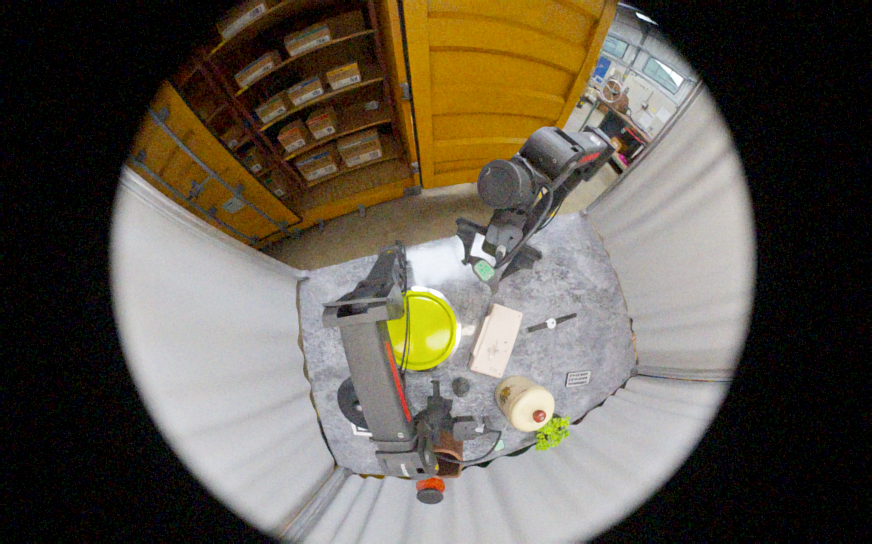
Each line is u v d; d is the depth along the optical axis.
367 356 0.172
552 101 0.734
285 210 1.223
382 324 0.200
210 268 0.233
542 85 0.657
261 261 0.392
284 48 1.138
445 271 0.601
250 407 0.204
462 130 0.997
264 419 0.229
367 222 1.550
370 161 1.508
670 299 0.286
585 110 2.786
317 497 0.160
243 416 0.172
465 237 0.302
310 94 0.753
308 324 0.544
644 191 0.349
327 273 0.612
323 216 1.496
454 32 0.393
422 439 0.176
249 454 0.118
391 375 0.174
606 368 0.430
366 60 1.097
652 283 0.372
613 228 0.550
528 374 0.466
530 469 0.265
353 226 1.543
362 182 1.540
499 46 0.450
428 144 1.035
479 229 0.314
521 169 0.181
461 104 0.788
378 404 0.158
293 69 1.635
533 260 0.280
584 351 0.470
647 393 0.254
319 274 0.611
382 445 0.143
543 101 0.745
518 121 0.938
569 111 0.779
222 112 0.841
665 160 0.221
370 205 1.589
